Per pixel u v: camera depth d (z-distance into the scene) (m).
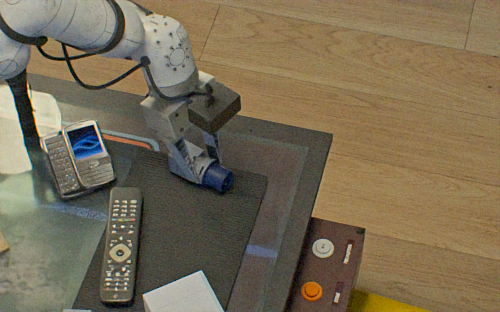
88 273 1.777
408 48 2.895
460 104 2.789
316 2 2.989
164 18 1.686
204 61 2.878
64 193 1.855
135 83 2.839
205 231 1.819
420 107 2.785
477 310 2.465
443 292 2.491
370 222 2.597
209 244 1.805
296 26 2.942
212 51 2.896
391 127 2.751
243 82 2.837
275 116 2.775
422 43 2.904
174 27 1.674
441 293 2.490
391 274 2.518
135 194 1.836
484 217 2.601
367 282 2.507
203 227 1.823
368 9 2.973
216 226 1.824
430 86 2.823
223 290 1.757
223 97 1.705
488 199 2.629
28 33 1.536
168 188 1.867
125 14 1.606
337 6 2.980
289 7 2.980
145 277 1.772
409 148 2.715
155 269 1.780
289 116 2.774
